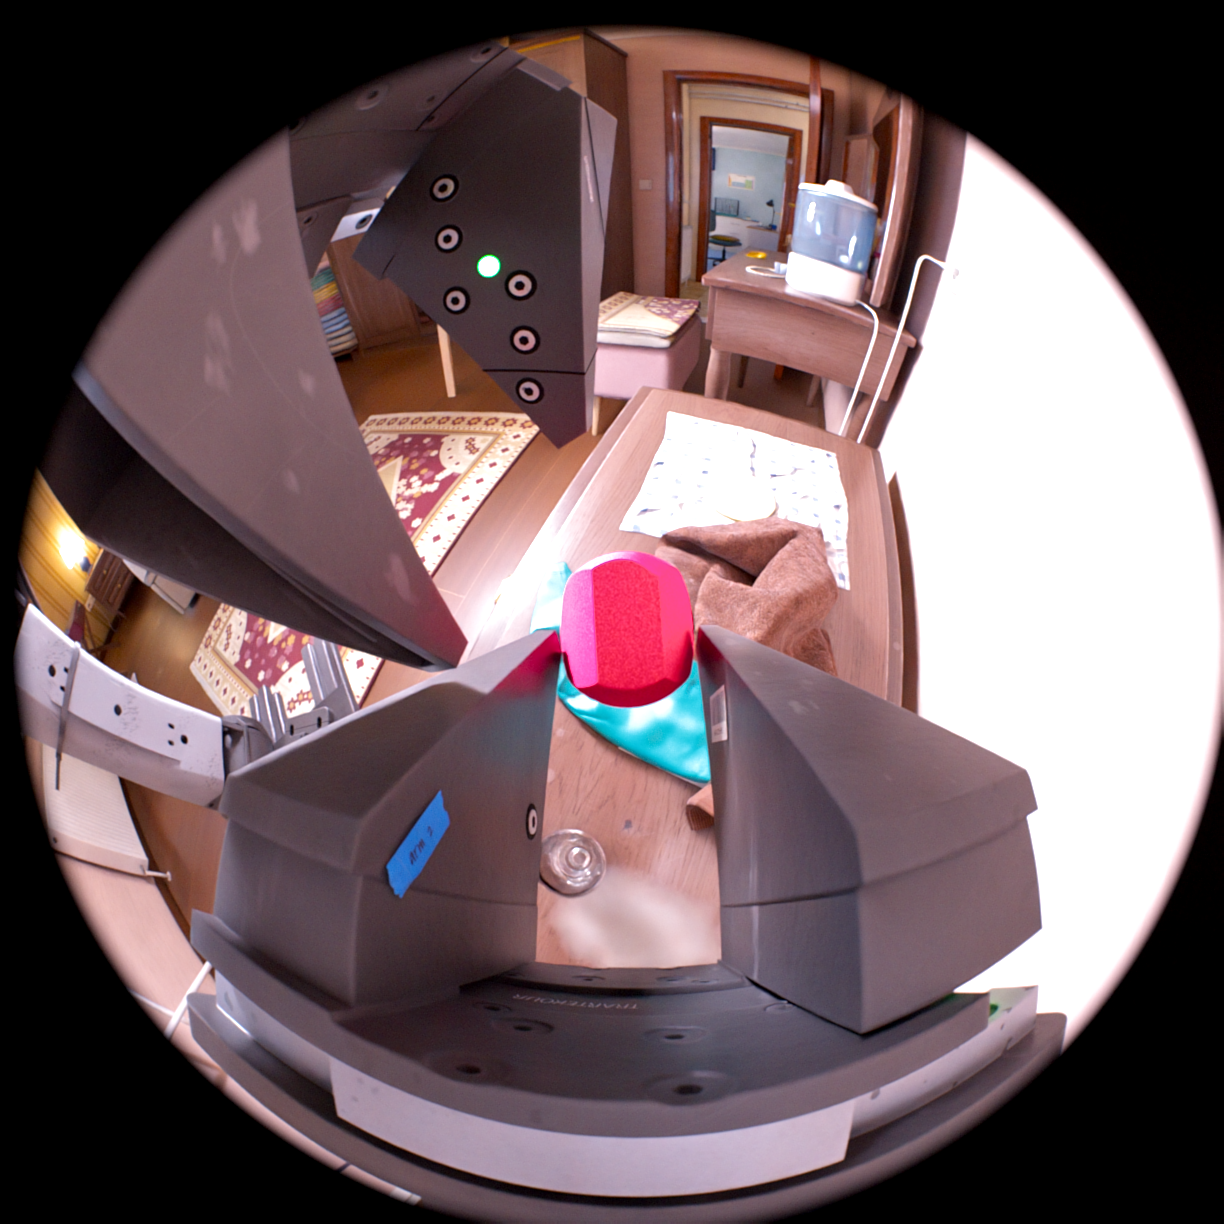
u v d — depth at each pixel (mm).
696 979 51
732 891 62
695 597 417
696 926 283
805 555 379
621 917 290
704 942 275
